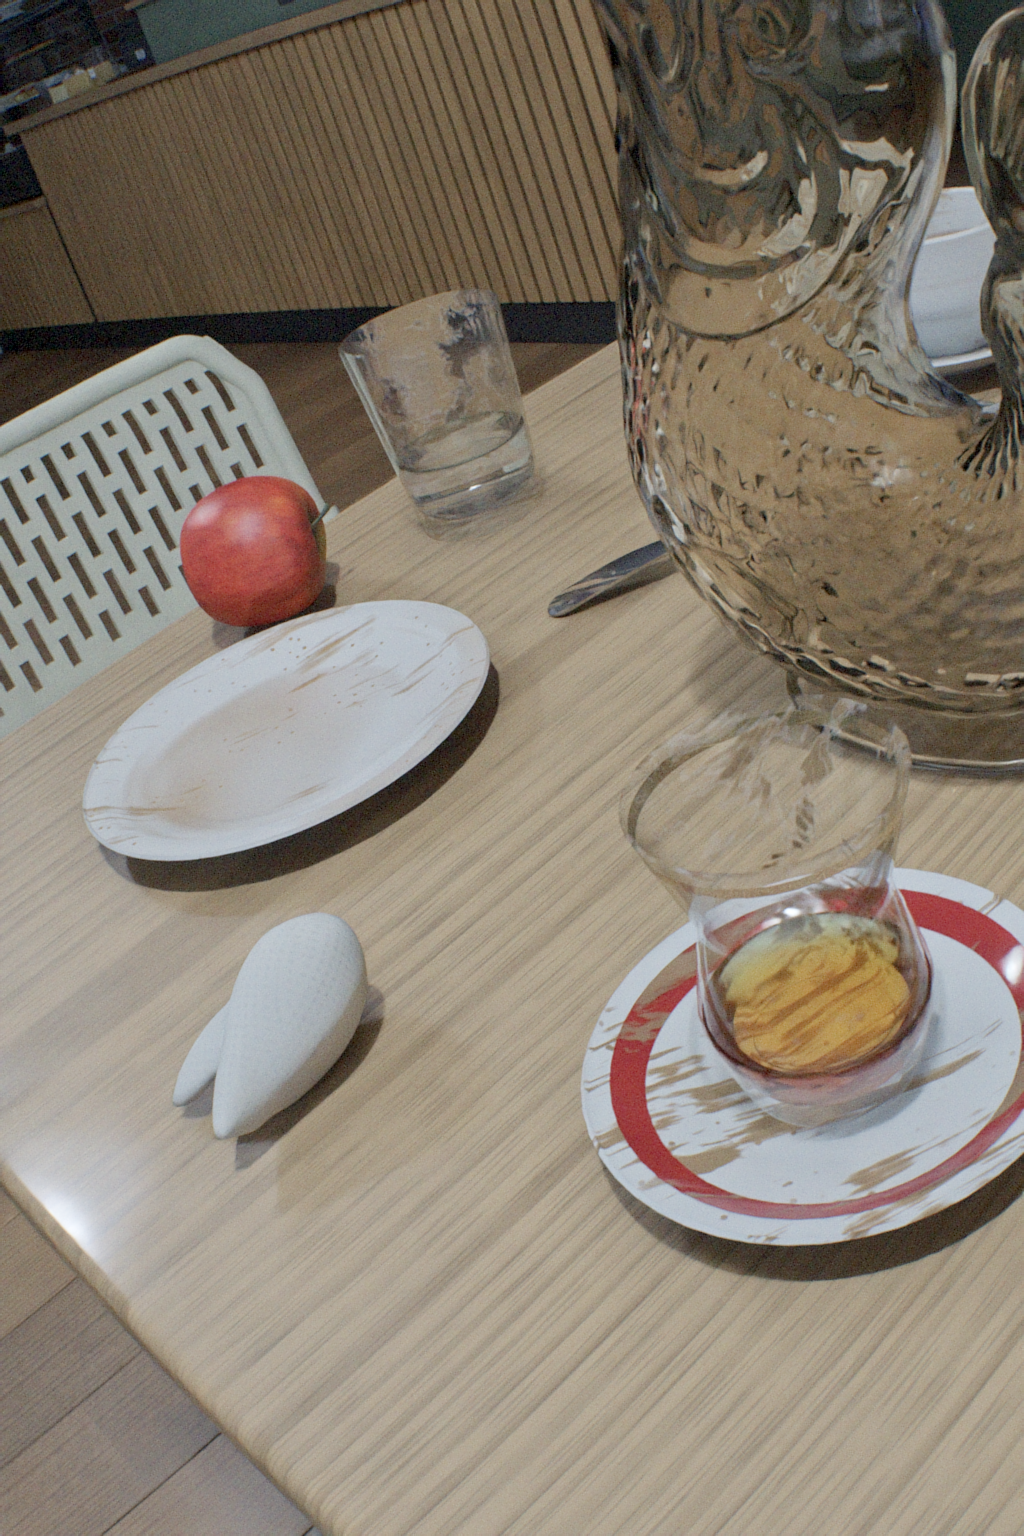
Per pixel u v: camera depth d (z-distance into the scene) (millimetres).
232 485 619
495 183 3243
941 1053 319
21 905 517
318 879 470
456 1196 340
